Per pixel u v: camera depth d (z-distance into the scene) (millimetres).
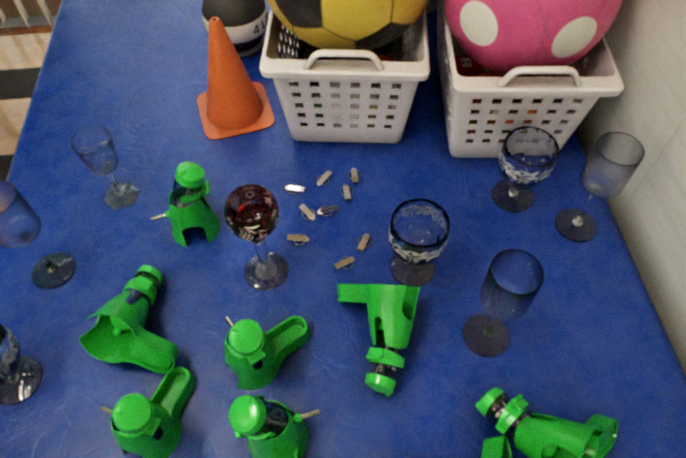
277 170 1136
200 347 924
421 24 1036
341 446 835
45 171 1142
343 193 1100
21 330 944
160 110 1235
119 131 1201
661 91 944
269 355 856
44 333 941
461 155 1139
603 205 1082
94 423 857
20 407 872
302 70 955
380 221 1062
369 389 882
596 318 948
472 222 1060
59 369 905
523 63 938
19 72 1944
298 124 1126
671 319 970
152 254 1026
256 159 1153
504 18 880
